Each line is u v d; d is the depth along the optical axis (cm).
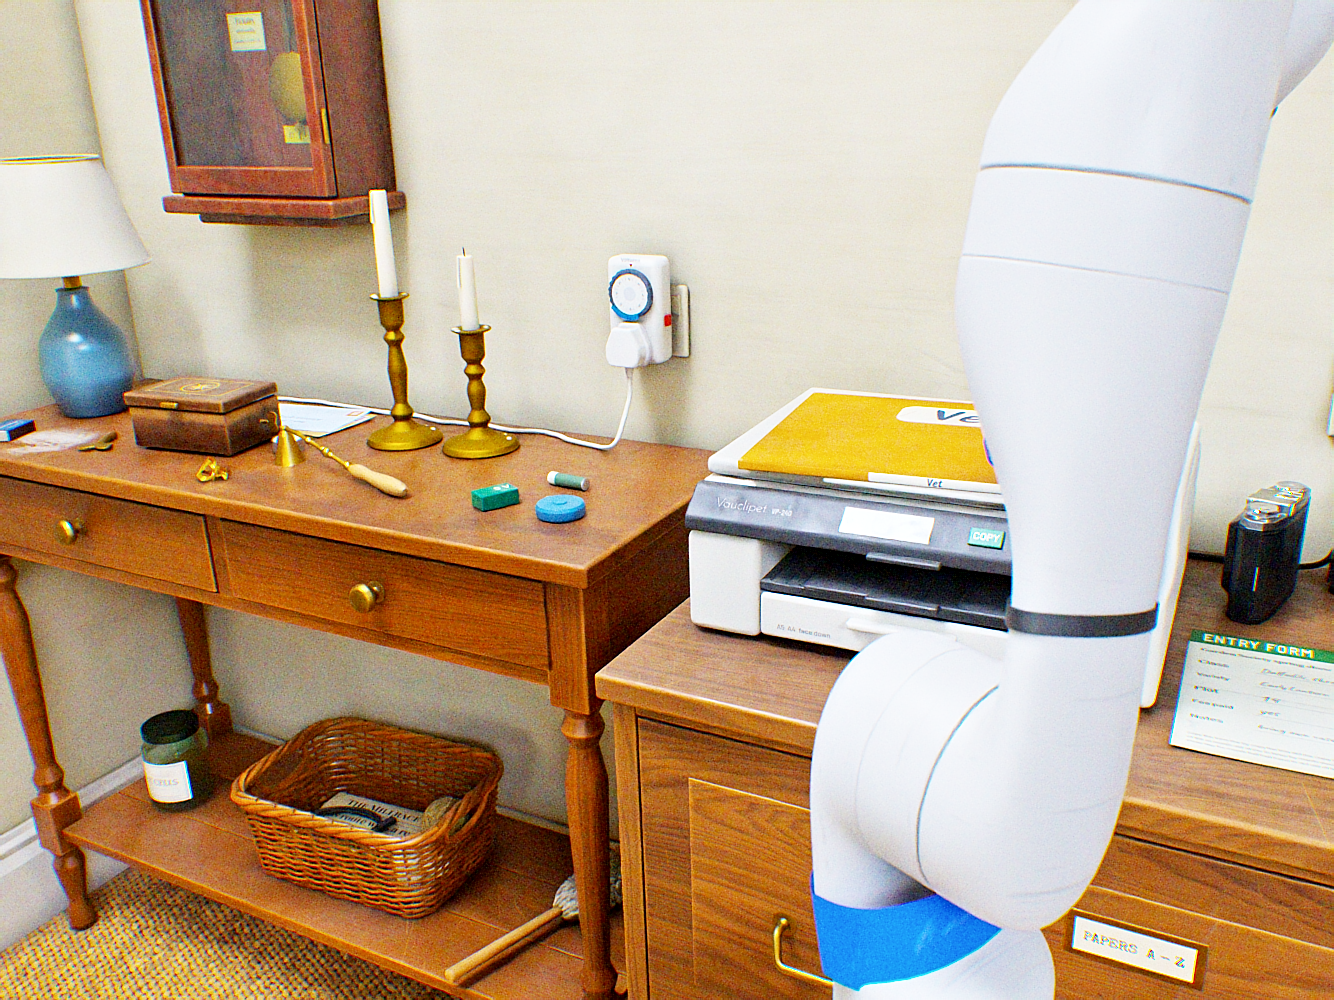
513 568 115.7
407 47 149.6
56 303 178.1
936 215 125.6
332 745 181.2
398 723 191.4
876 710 45.7
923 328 130.2
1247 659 99.2
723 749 97.9
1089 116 38.0
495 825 177.8
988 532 93.1
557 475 133.2
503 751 182.1
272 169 149.1
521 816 183.9
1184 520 97.6
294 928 159.1
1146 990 86.6
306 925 157.8
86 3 172.8
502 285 154.5
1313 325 112.5
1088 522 40.0
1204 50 36.9
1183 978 84.8
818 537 98.2
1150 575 42.2
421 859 154.8
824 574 102.1
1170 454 40.8
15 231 153.4
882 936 47.5
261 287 174.7
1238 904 81.3
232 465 144.5
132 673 199.4
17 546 159.5
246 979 175.8
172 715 184.8
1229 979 83.3
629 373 141.3
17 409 175.0
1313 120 107.2
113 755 198.4
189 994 173.2
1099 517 40.1
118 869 200.1
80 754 192.7
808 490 101.9
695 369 145.1
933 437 105.9
